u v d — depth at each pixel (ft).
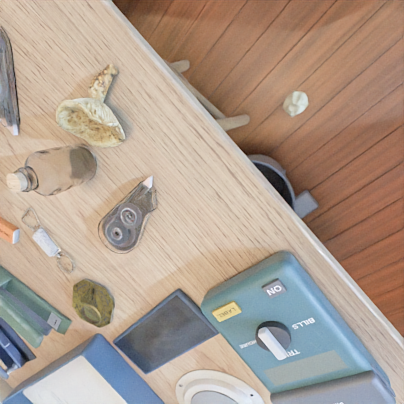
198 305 1.101
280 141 2.773
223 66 2.685
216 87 2.785
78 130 0.890
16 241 1.340
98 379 1.557
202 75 2.786
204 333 1.112
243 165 0.811
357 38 2.248
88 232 1.158
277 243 0.872
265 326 0.858
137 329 1.258
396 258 2.824
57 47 0.871
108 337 1.416
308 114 2.590
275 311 0.852
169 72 0.800
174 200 0.944
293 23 2.357
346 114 2.483
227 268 0.979
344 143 2.580
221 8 2.500
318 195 2.851
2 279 1.448
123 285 1.214
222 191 0.867
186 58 2.775
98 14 0.785
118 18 0.772
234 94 2.750
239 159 0.808
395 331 0.888
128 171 0.964
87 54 0.845
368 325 0.873
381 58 2.245
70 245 1.233
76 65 0.872
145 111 0.852
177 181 0.910
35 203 1.204
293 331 0.858
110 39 0.801
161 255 1.065
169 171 0.906
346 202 2.781
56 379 1.762
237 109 2.797
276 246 0.877
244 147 2.924
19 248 1.381
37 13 0.849
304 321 0.828
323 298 0.829
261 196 0.829
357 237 2.880
